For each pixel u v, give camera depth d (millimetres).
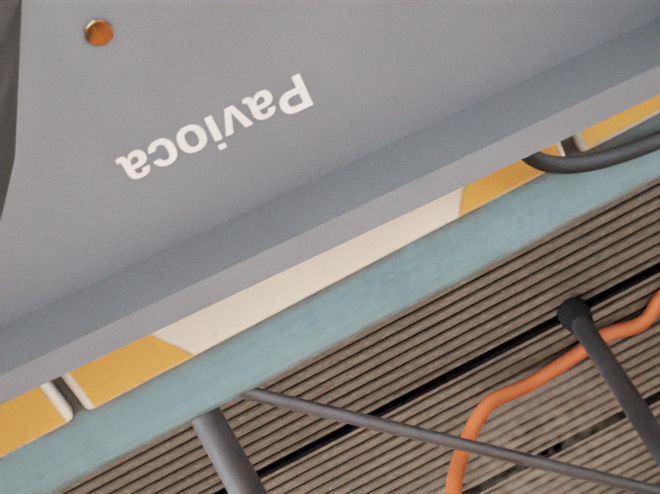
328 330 375
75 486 1422
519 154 324
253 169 325
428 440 1045
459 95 327
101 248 327
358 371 1427
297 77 315
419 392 1462
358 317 375
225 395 378
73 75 304
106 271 330
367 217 324
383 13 313
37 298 330
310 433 1454
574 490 1577
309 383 1421
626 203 1396
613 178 371
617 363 1332
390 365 1432
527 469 1545
